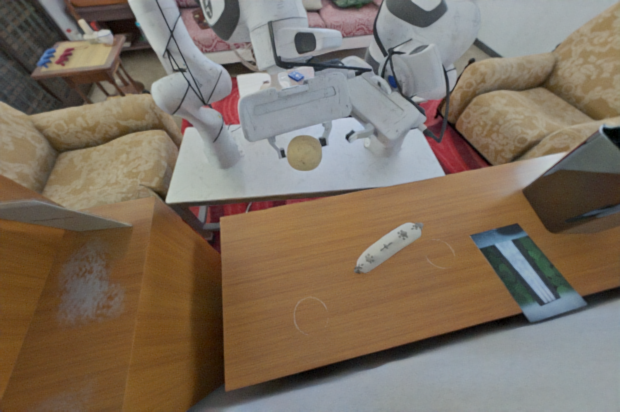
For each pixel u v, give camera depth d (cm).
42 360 33.0
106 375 32.0
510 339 42.9
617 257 57.0
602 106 133.9
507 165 73.5
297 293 53.1
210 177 94.5
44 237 40.1
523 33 210.0
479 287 53.4
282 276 55.2
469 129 154.8
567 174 55.6
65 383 31.5
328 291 53.3
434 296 52.5
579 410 18.0
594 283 53.7
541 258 56.9
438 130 180.6
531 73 146.8
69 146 128.2
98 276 39.4
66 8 196.2
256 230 61.9
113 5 198.9
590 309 51.0
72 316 36.0
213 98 72.3
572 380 22.8
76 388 31.2
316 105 36.3
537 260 56.6
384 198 67.1
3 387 31.0
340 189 90.6
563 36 184.0
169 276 47.8
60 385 31.4
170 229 52.1
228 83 71.9
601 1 161.3
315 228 62.1
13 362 32.6
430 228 61.7
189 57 62.8
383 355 56.8
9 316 33.1
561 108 144.4
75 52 143.4
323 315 50.6
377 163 97.8
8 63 151.7
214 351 63.6
